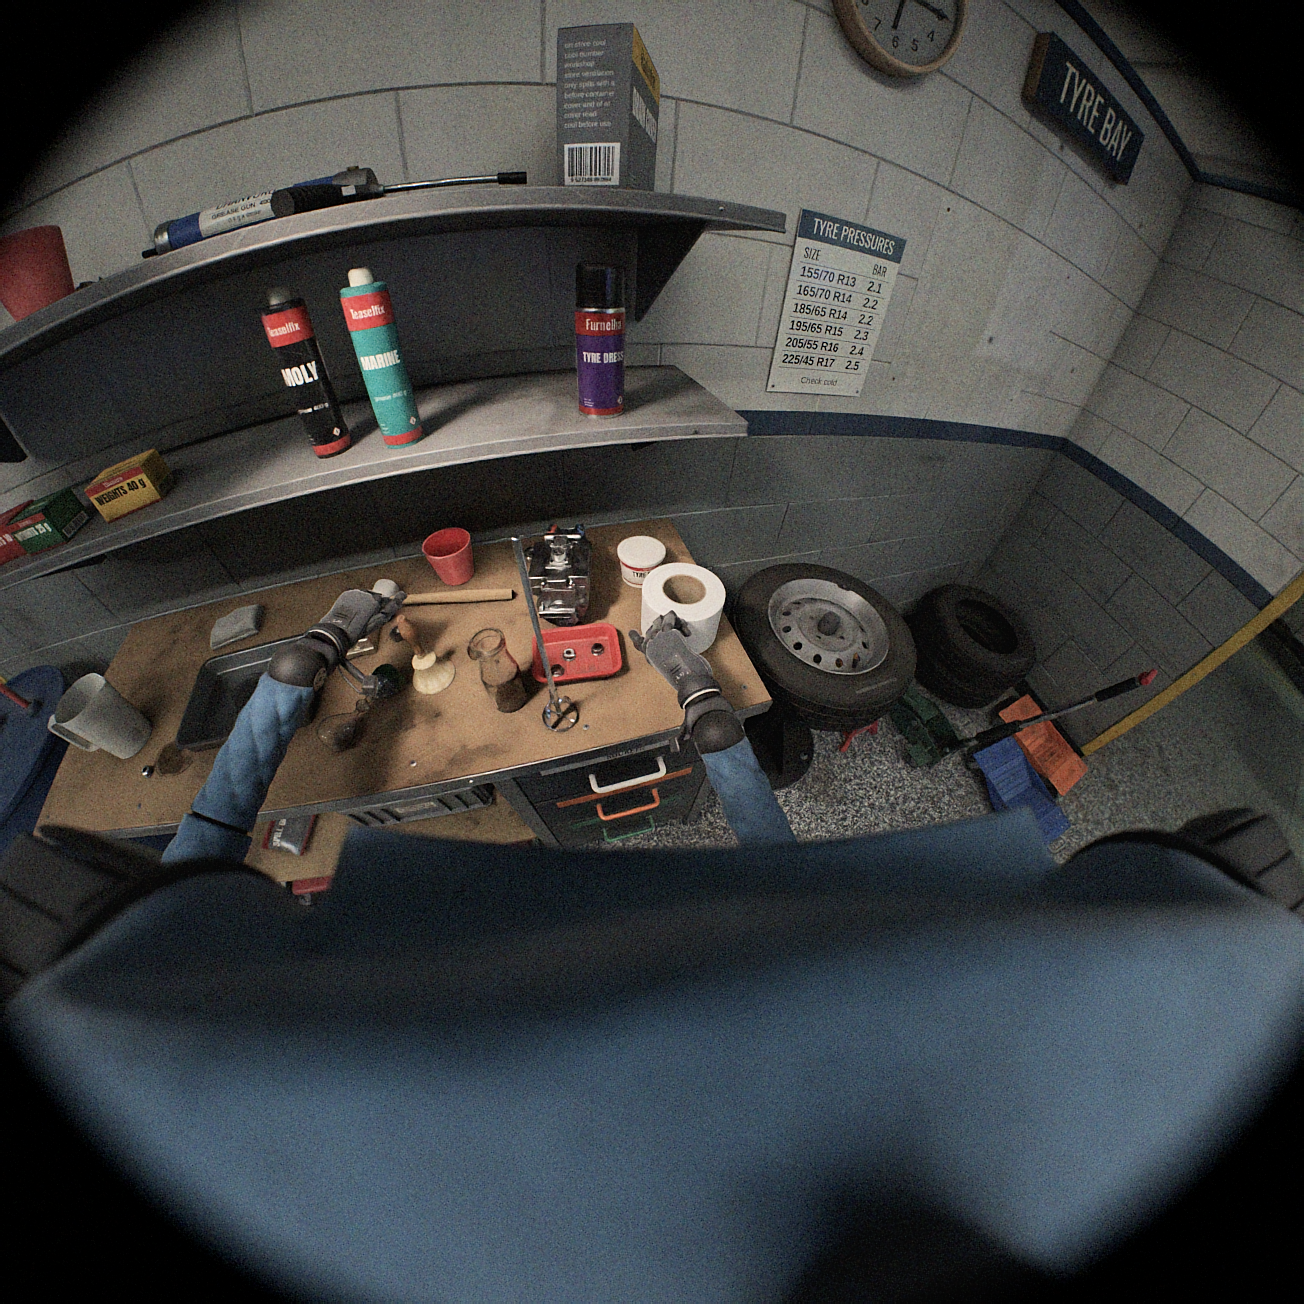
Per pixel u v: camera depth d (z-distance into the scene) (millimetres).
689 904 108
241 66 199
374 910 106
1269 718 1729
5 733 428
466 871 120
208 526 654
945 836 136
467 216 324
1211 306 667
